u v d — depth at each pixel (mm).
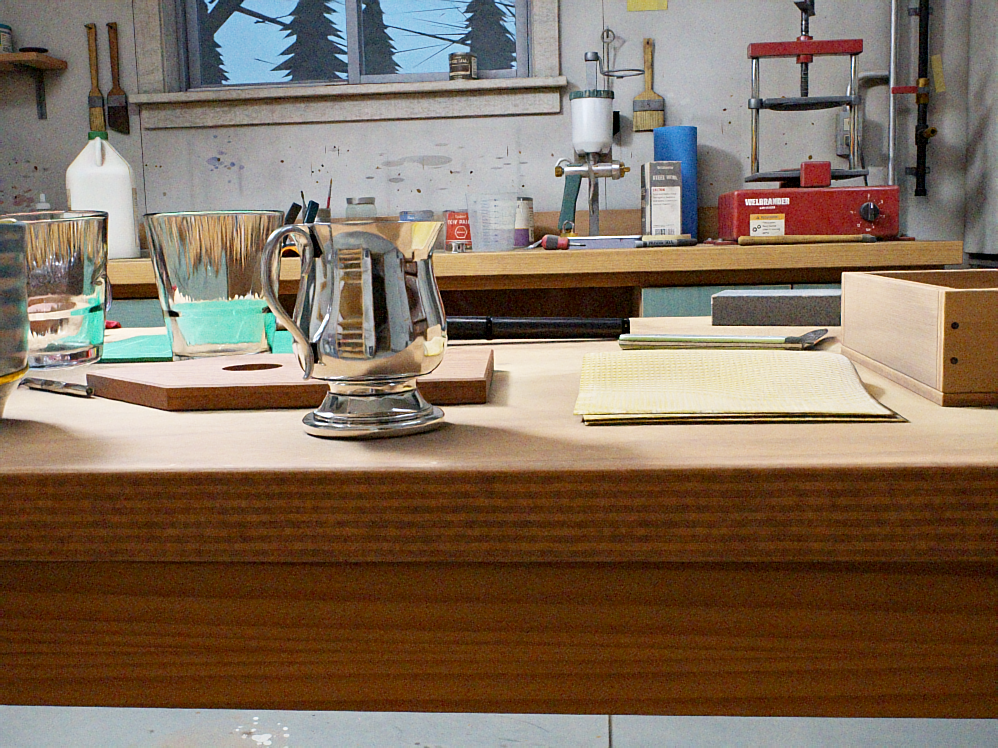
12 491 389
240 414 496
